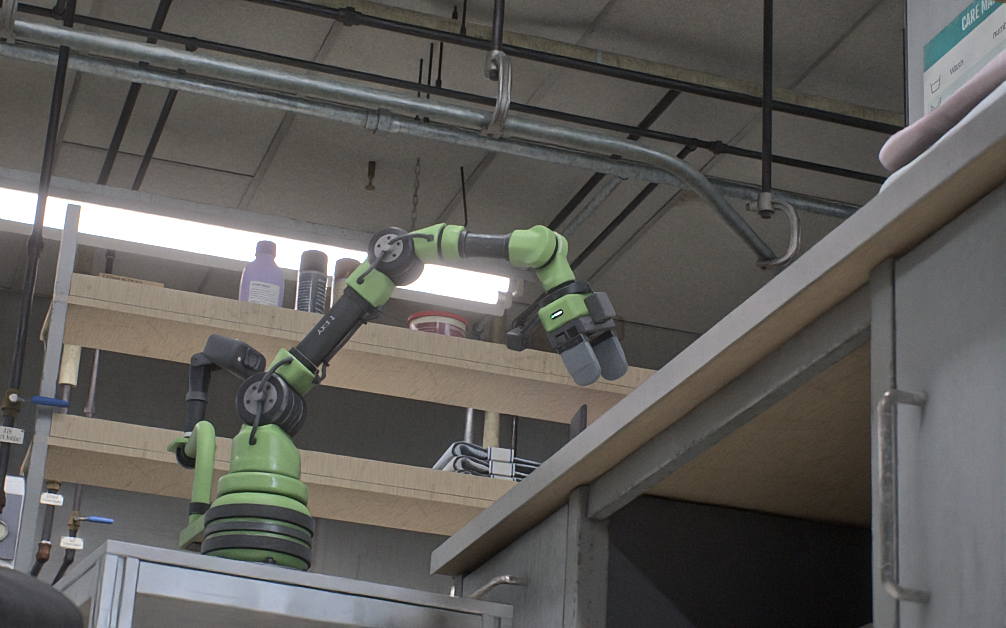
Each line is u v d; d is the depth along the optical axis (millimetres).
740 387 2023
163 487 4266
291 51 5509
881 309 1732
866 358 1973
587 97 5642
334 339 2698
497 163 6092
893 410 1684
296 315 4280
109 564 2283
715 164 6005
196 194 6413
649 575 2403
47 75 5679
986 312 1561
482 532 2654
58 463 4146
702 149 5912
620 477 2313
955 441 1575
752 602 2432
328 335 2694
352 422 7549
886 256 1741
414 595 2426
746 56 5353
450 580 7465
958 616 1528
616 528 2409
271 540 2566
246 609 2337
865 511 2457
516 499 2534
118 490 7195
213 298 4235
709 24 5209
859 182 6051
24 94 5786
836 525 2501
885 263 1739
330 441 7498
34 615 1197
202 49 5520
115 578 2281
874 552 1673
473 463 4334
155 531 7188
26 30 3591
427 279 5980
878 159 5897
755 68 5416
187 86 5079
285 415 2662
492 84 5567
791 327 1908
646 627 2380
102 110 5898
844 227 1751
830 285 1808
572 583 2381
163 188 6381
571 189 6202
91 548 7099
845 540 2498
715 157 5961
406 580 7414
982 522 1516
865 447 2229
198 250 5798
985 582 1498
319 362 2701
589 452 2298
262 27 5386
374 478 4215
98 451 4055
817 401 2097
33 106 5857
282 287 4403
